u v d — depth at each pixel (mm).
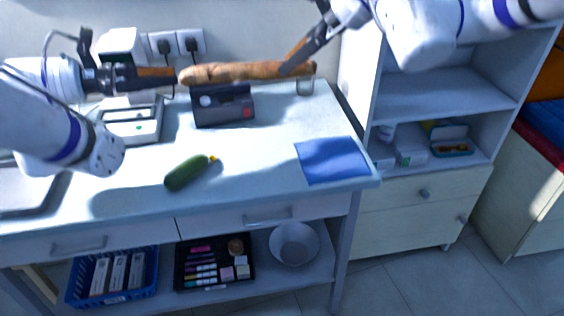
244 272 1316
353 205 1061
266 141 1061
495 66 1272
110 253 1381
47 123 593
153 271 1365
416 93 1251
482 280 1647
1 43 1066
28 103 562
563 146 1369
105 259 1359
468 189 1428
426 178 1335
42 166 777
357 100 1180
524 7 538
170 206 875
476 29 634
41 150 608
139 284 1280
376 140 1459
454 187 1403
